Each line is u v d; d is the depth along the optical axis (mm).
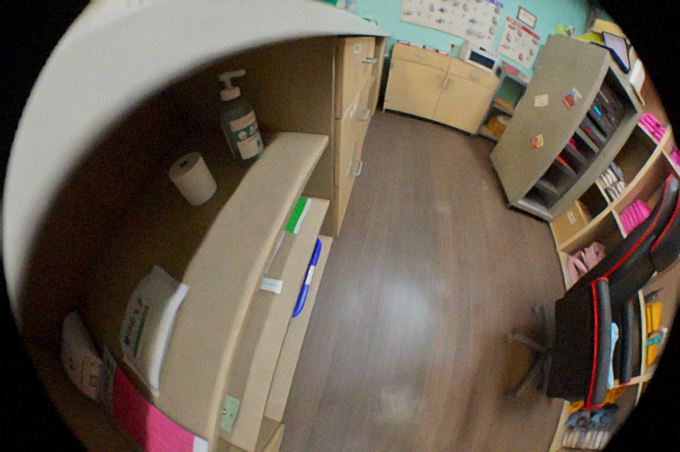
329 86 322
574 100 357
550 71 453
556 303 419
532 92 709
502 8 520
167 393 126
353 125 583
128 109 212
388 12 1060
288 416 511
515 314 747
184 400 129
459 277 878
